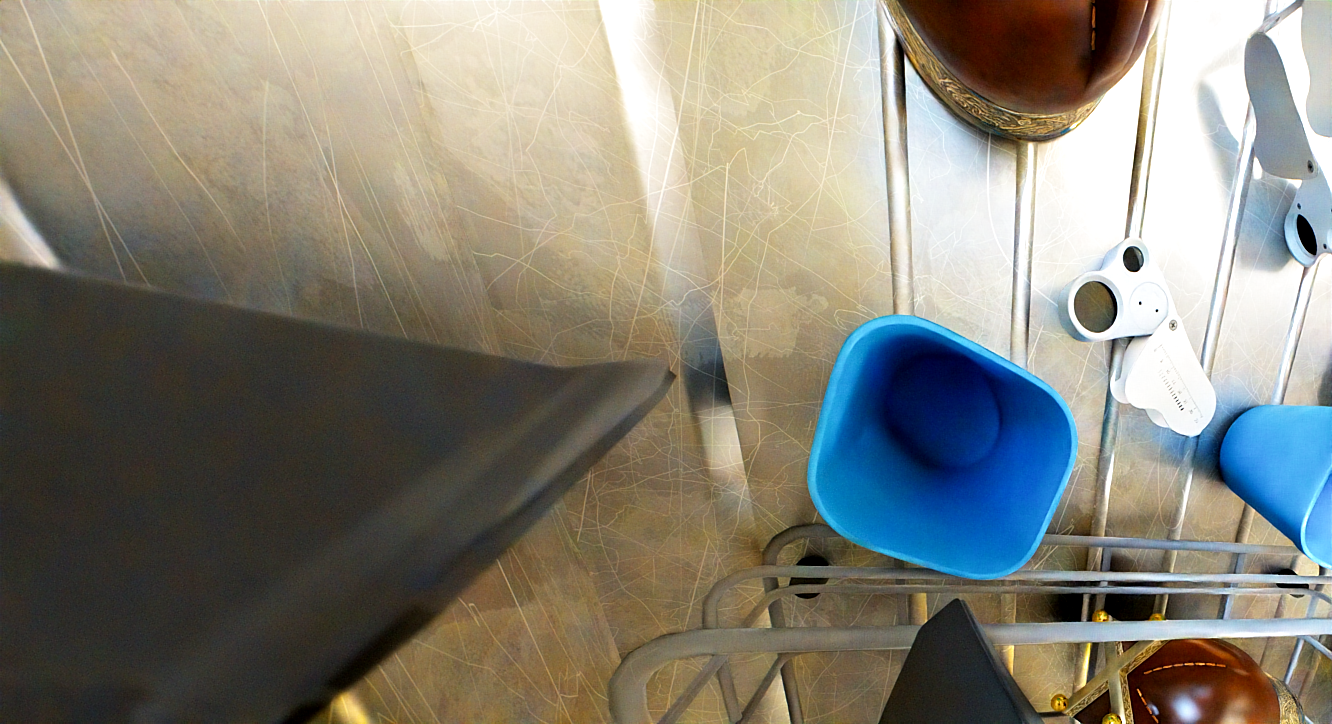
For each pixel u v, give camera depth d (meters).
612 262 0.168
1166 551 0.296
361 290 0.126
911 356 0.194
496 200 0.154
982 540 0.181
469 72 0.142
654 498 0.202
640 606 0.218
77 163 0.085
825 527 0.210
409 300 0.138
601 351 0.177
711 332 0.188
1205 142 0.210
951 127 0.184
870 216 0.188
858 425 0.170
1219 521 0.300
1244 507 0.300
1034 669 0.307
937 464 0.230
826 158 0.177
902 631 0.138
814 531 0.208
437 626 0.143
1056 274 0.215
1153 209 0.216
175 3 0.096
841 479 0.154
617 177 0.160
